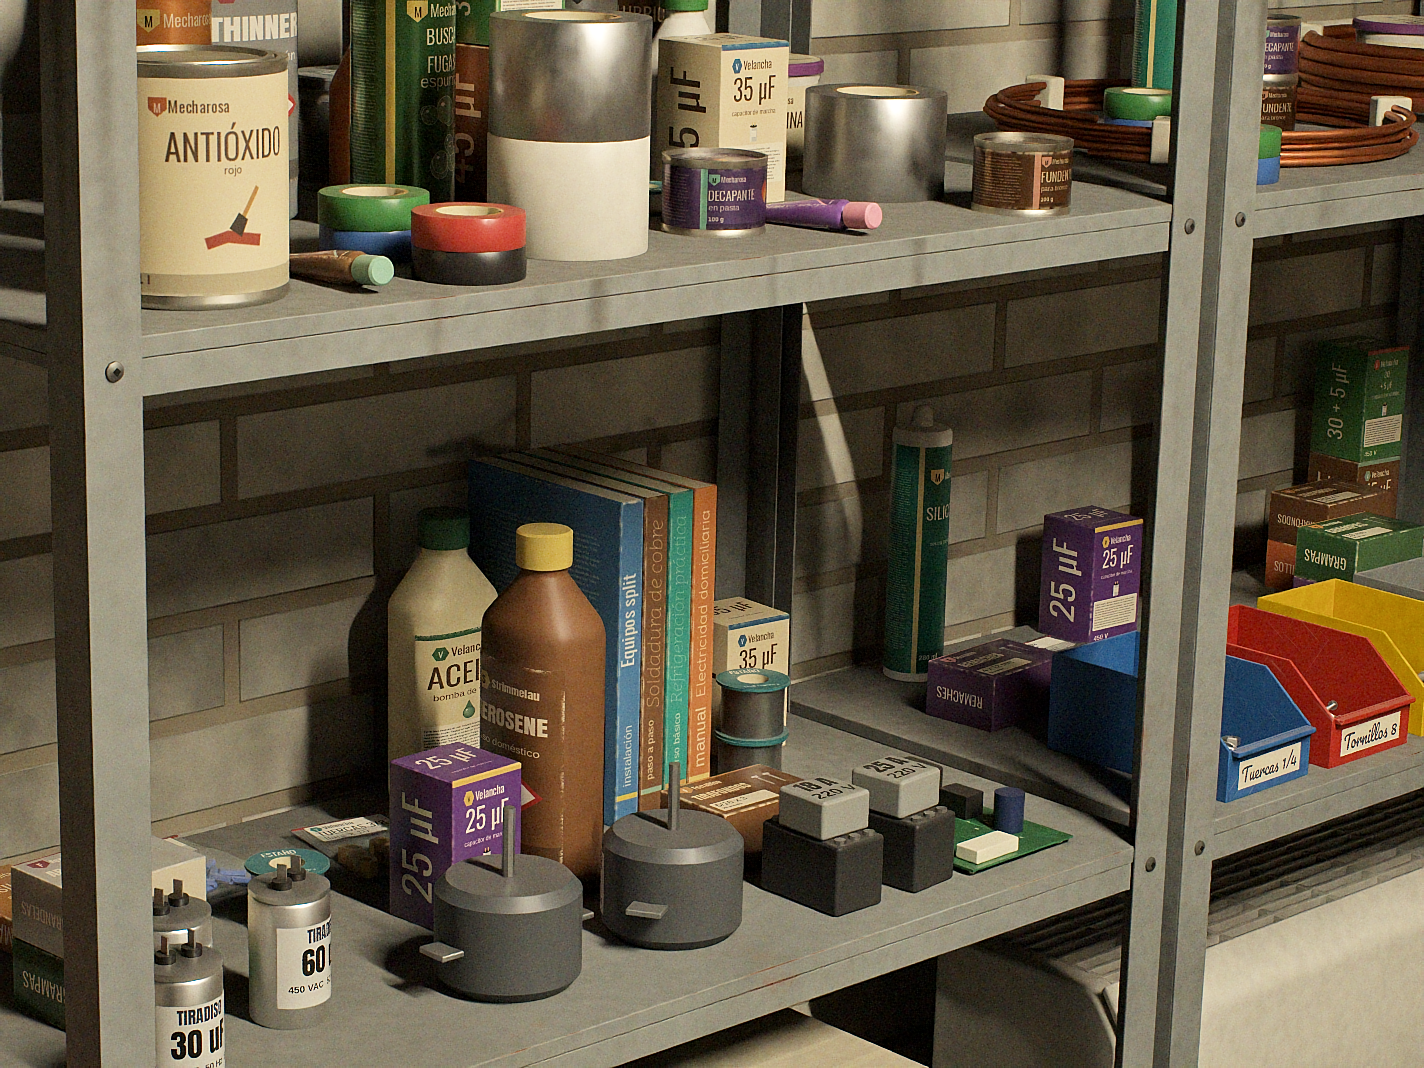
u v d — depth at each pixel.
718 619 2.479
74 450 1.648
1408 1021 2.797
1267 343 3.088
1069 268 2.866
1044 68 2.791
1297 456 3.158
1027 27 2.766
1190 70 2.186
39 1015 1.964
